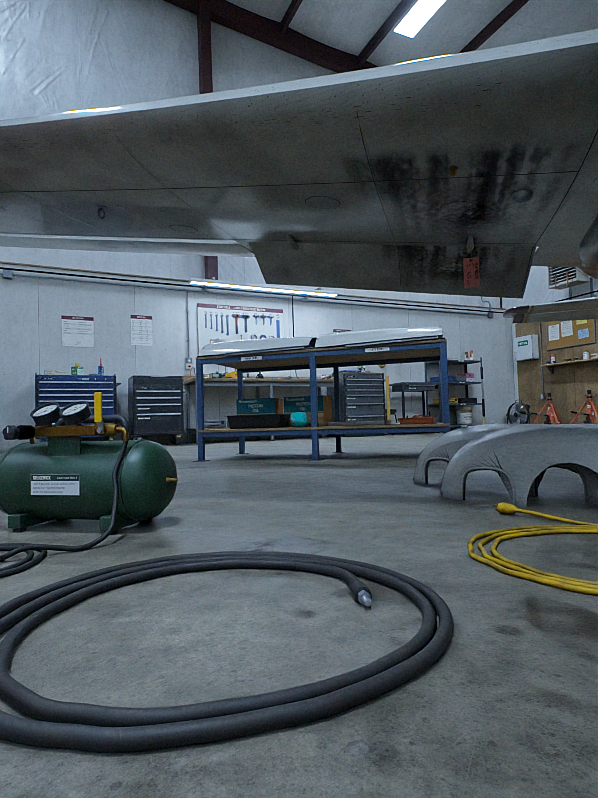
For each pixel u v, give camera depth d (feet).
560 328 31.140
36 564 3.340
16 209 7.208
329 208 6.003
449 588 2.607
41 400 21.131
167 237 8.017
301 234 7.198
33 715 1.551
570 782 1.244
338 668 1.804
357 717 1.511
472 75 3.844
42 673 1.856
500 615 2.246
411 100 4.061
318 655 1.906
